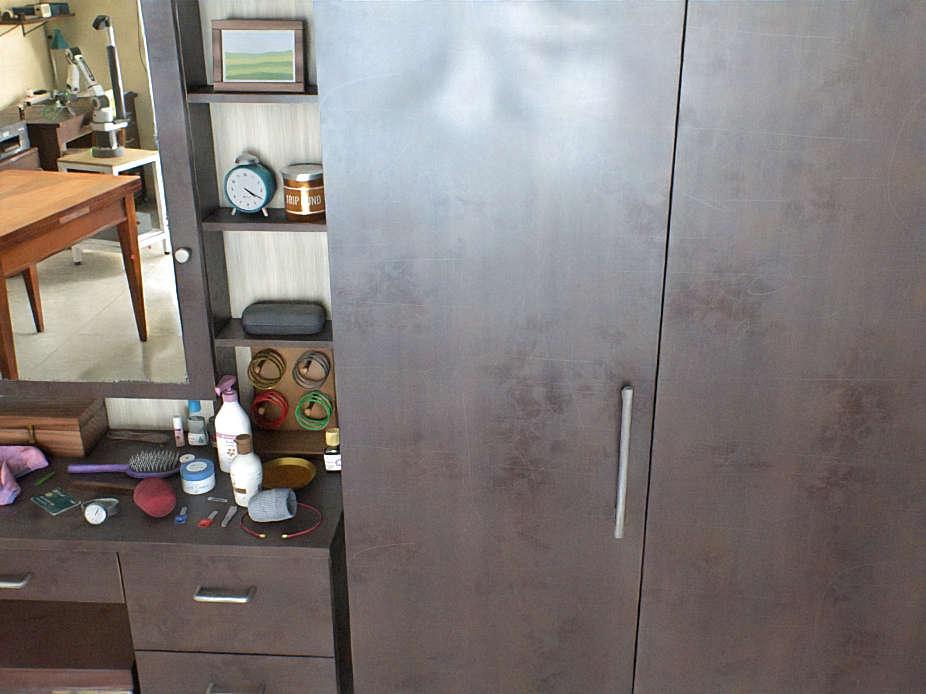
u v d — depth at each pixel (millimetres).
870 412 1351
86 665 1870
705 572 1468
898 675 1517
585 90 1210
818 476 1394
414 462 1428
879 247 1262
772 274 1285
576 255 1292
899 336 1306
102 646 1919
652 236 1276
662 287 1321
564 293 1313
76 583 1753
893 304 1290
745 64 1187
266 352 1964
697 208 1258
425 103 1229
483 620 1529
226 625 1768
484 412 1390
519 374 1363
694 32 1176
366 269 1318
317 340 1869
